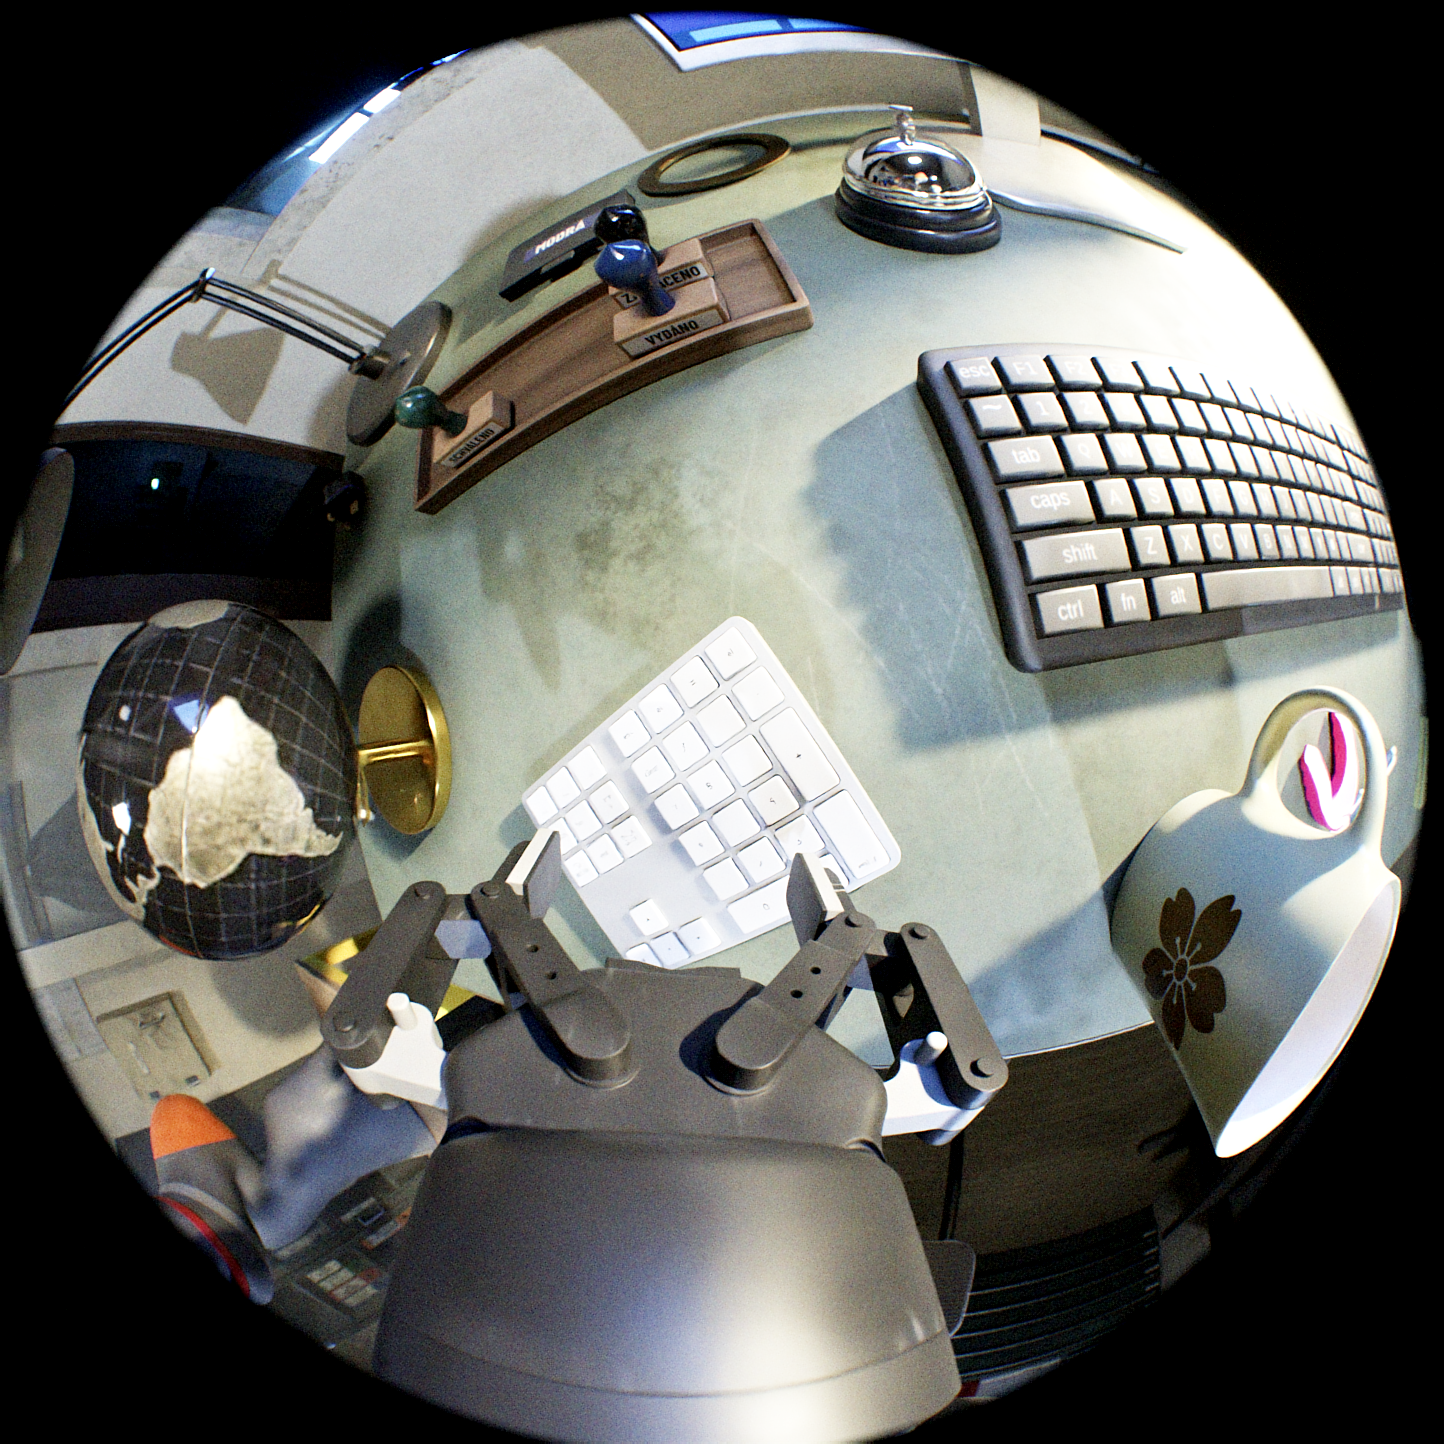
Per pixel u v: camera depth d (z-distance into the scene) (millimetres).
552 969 79
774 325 147
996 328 115
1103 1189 558
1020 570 125
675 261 141
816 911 124
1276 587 64
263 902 118
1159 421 78
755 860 181
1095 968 132
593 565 205
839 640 167
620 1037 63
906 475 148
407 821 270
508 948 82
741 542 177
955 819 156
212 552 1939
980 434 116
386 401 254
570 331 192
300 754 142
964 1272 165
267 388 253
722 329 148
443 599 252
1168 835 107
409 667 262
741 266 149
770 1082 63
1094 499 104
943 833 159
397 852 308
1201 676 105
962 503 141
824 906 121
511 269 194
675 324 151
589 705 214
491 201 166
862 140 60
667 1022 77
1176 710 113
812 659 172
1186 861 90
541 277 196
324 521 1767
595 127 102
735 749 178
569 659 216
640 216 107
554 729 224
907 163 62
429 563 256
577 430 201
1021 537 122
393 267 199
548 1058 63
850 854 166
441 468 240
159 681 79
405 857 303
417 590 263
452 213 162
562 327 194
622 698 206
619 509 197
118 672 63
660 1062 67
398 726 262
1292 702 53
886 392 144
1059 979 140
